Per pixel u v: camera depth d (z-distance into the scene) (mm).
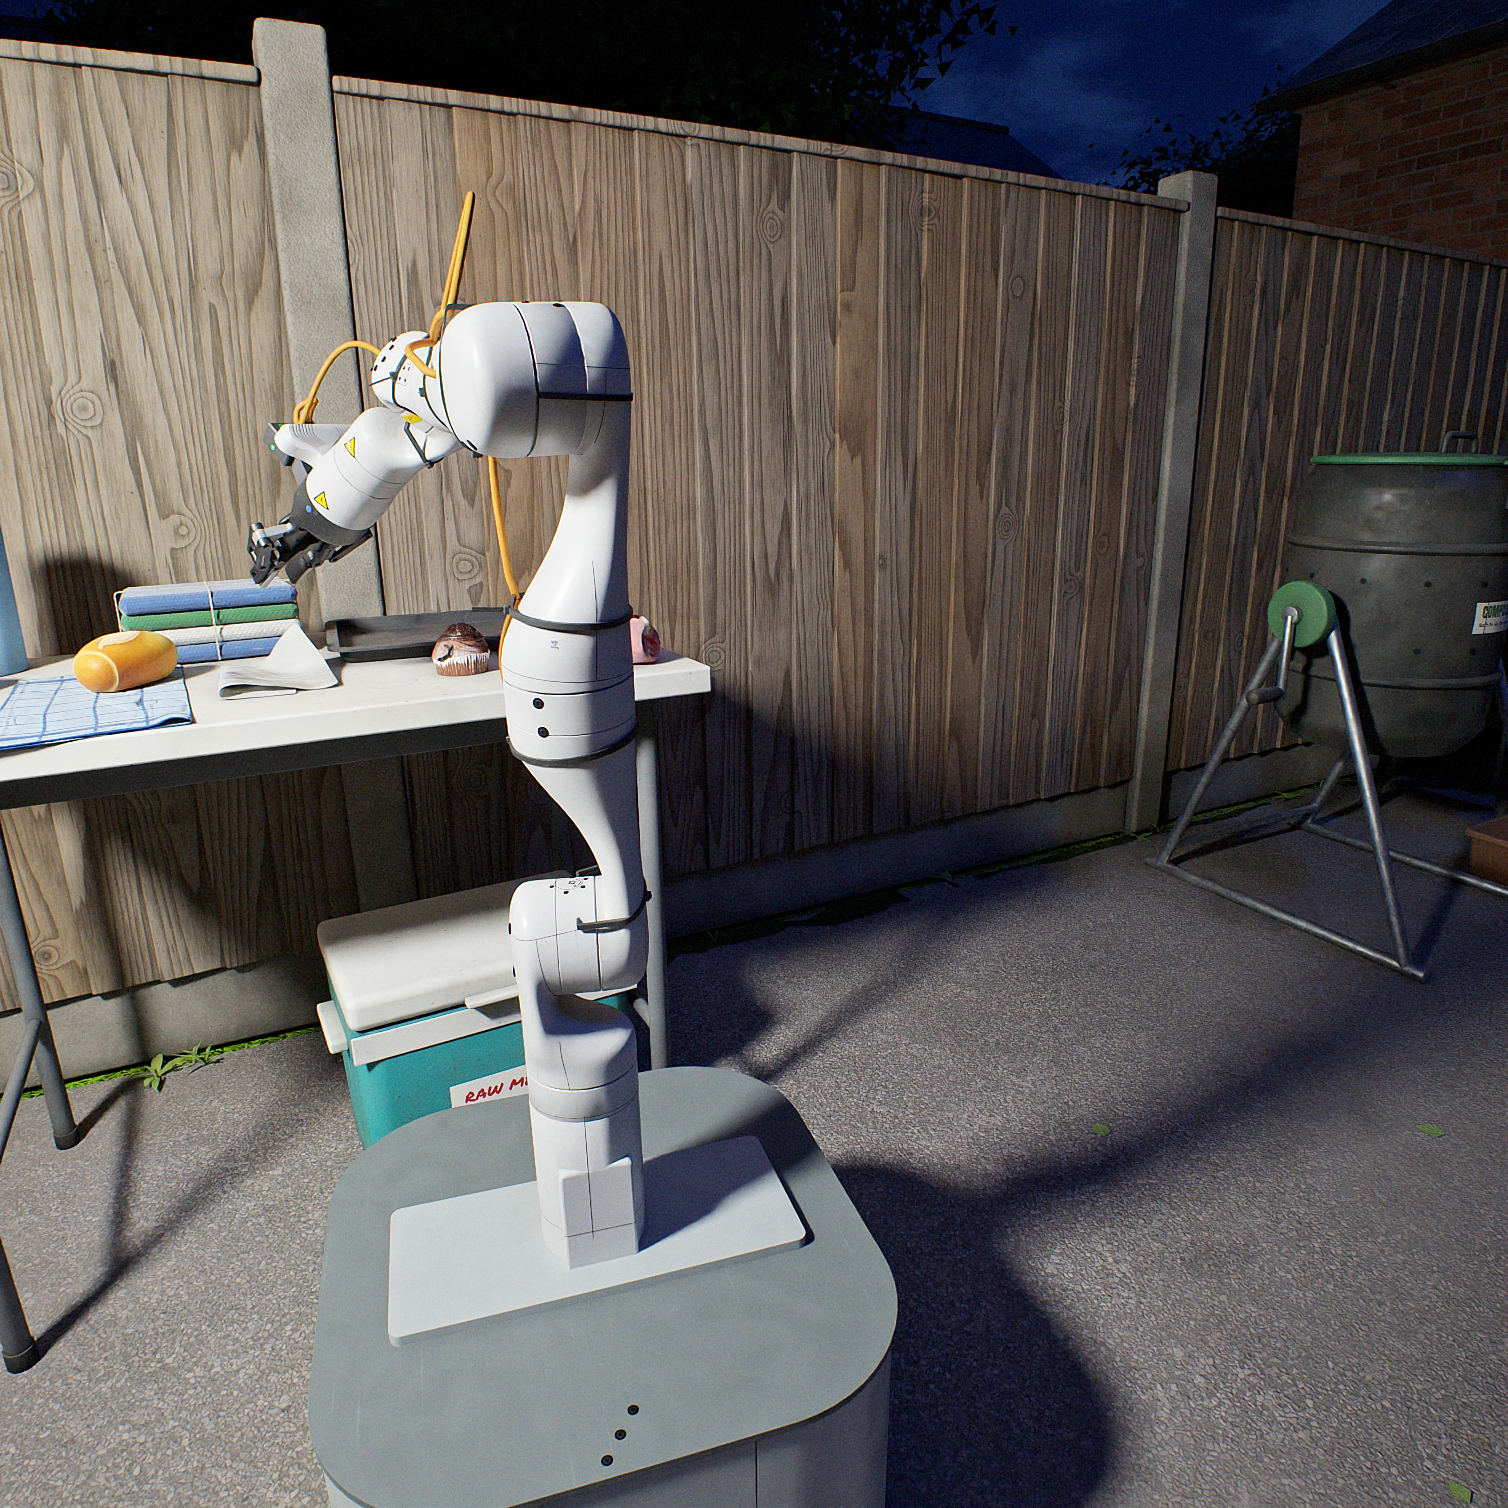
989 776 2361
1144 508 2390
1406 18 5389
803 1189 938
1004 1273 1213
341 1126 1504
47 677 1212
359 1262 853
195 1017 1687
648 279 1718
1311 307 2483
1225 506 2518
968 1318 1149
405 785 1740
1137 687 2532
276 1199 1350
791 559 1989
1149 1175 1376
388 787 1717
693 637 1930
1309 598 1914
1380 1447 974
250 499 1523
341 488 934
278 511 1549
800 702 2067
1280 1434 993
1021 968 1952
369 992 1232
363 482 926
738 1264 850
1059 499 2265
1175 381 2324
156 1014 1657
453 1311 790
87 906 1552
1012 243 2038
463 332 575
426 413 780
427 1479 663
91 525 1433
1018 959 1987
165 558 1487
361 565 1611
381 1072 1255
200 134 1379
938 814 2324
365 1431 698
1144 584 2455
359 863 1726
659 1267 835
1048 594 2317
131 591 1289
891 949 2038
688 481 1849
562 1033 787
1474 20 4710
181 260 1412
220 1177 1392
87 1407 1035
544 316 589
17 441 1372
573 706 674
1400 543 1878
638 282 1720
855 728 2154
